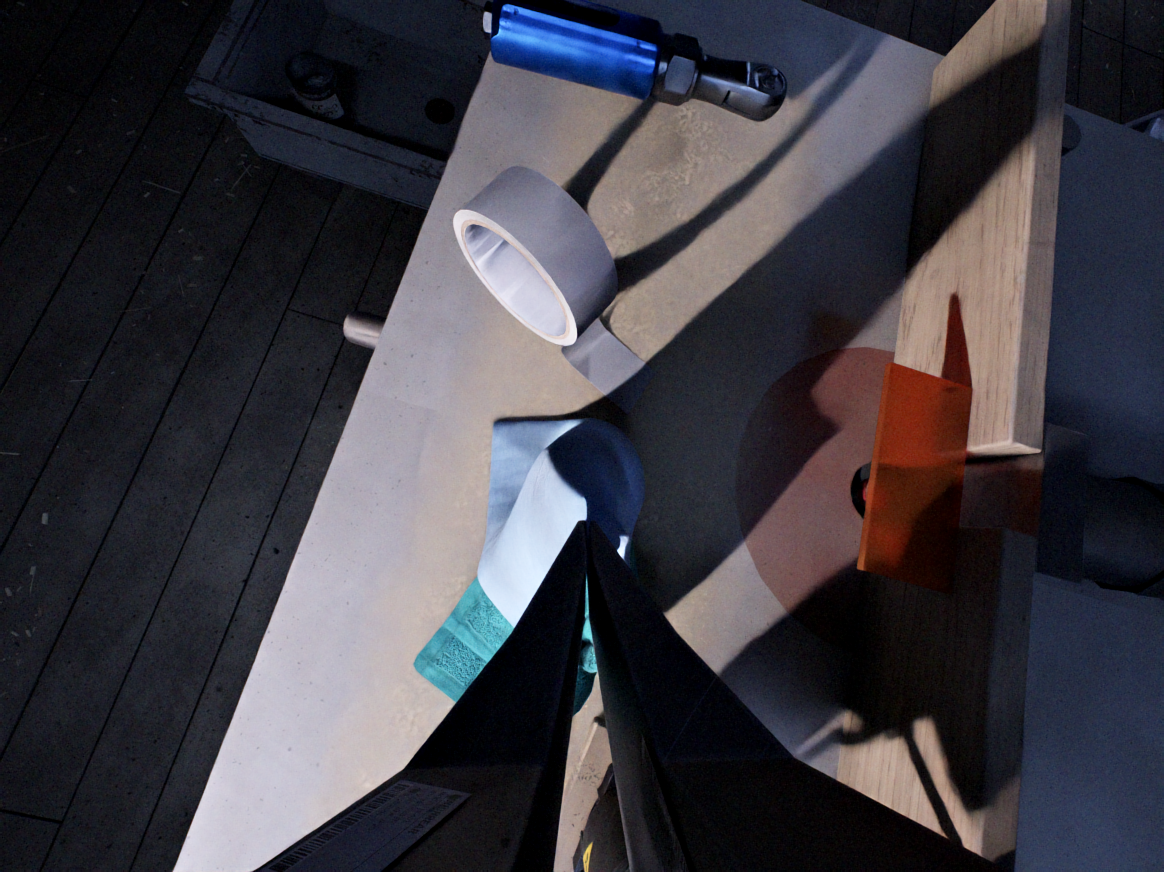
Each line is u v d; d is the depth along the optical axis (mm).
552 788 60
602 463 173
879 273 343
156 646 1004
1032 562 219
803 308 329
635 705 62
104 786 950
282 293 1169
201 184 1187
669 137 337
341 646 253
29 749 944
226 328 1136
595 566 88
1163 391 360
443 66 1231
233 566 1050
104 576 1013
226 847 231
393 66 1211
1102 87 1698
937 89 370
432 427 280
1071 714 304
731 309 320
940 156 343
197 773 975
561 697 62
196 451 1080
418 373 284
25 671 964
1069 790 295
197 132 1210
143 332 1108
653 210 325
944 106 355
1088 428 345
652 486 291
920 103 377
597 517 108
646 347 306
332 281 1192
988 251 275
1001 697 205
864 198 353
